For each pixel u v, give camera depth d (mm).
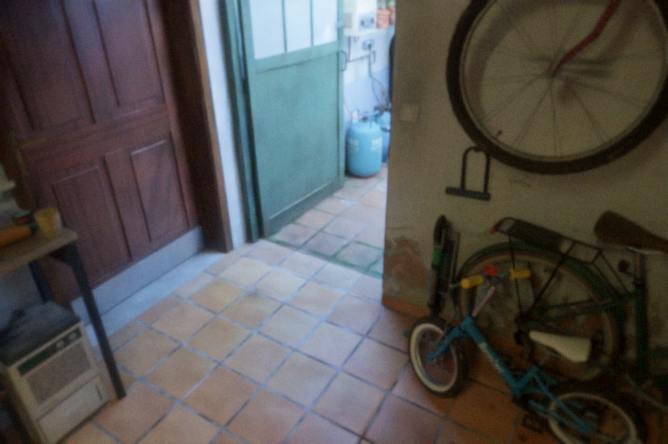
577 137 1750
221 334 2441
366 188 3955
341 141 3720
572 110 1720
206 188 2909
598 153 1419
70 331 1800
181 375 2204
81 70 2143
